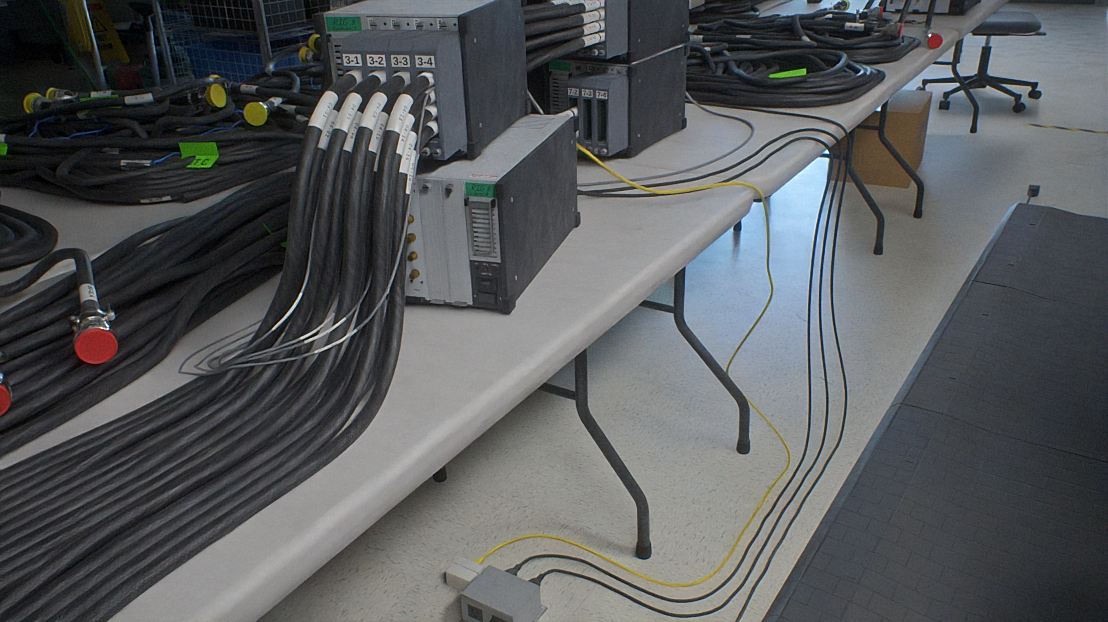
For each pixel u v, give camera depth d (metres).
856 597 1.689
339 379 0.972
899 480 2.004
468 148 1.152
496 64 1.216
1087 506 1.933
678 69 1.880
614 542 1.876
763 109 2.085
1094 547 1.819
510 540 1.879
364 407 0.940
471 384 1.006
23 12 6.583
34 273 1.228
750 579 1.768
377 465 0.872
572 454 2.165
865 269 3.104
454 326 1.138
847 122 2.023
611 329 2.755
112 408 0.984
